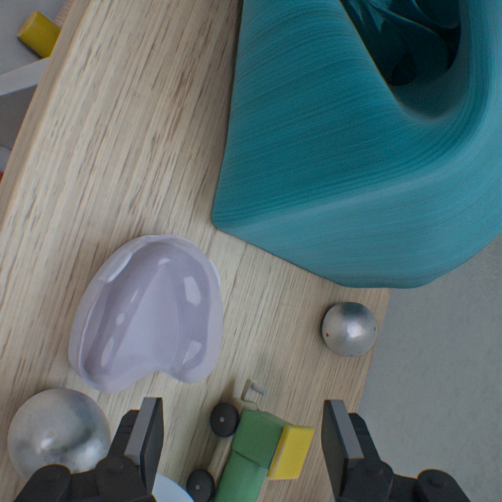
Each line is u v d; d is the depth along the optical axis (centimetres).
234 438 26.9
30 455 16.3
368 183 19.7
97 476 12.9
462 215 22.7
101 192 20.6
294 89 19.7
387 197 21.2
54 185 18.9
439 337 42.5
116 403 22.9
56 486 12.4
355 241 26.0
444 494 12.3
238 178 23.1
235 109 22.6
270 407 32.9
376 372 45.5
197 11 22.8
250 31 21.0
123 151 21.1
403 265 27.7
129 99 20.9
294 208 22.1
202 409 27.7
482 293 41.0
